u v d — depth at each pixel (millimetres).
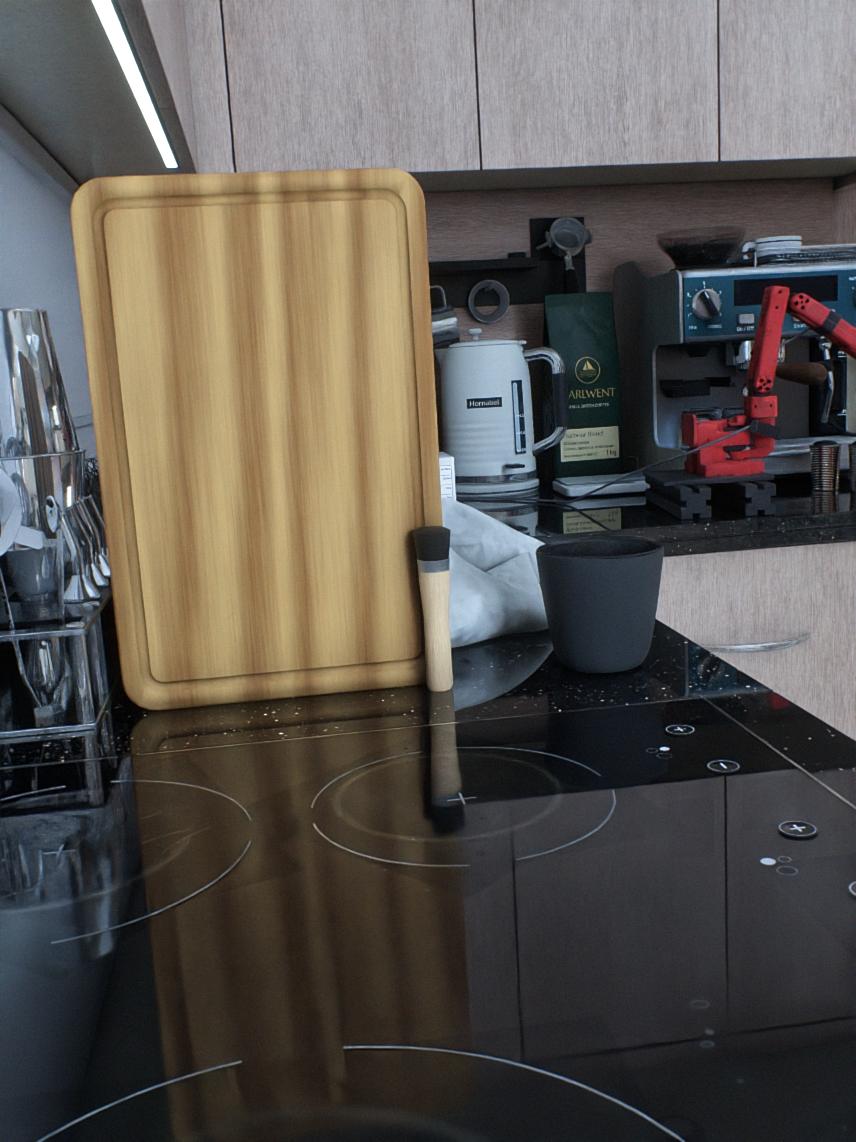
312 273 702
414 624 751
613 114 1638
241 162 1575
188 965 404
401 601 747
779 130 1678
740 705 677
